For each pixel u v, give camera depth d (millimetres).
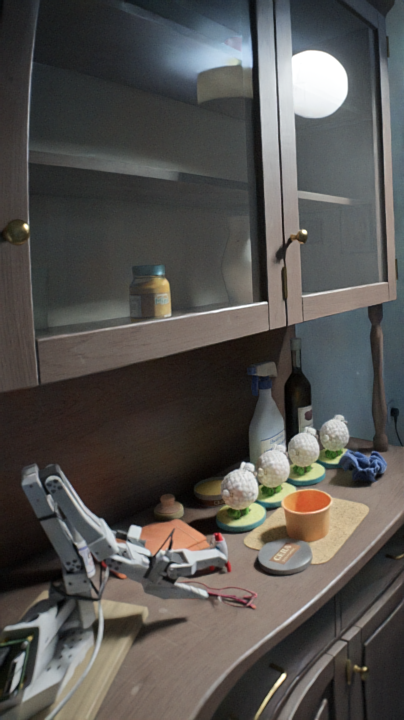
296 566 777
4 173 479
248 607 678
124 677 528
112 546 576
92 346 560
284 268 868
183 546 841
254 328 799
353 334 1843
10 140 484
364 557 828
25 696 503
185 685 513
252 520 931
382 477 1130
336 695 779
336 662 782
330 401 1690
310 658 751
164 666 538
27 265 500
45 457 829
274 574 773
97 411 927
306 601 693
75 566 551
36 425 821
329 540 872
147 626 610
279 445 1073
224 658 552
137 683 520
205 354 1168
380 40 1247
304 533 870
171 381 1080
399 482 1100
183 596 634
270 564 786
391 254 1265
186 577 759
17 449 784
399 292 2217
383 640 953
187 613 653
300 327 1551
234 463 1240
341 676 796
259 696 635
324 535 884
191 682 516
